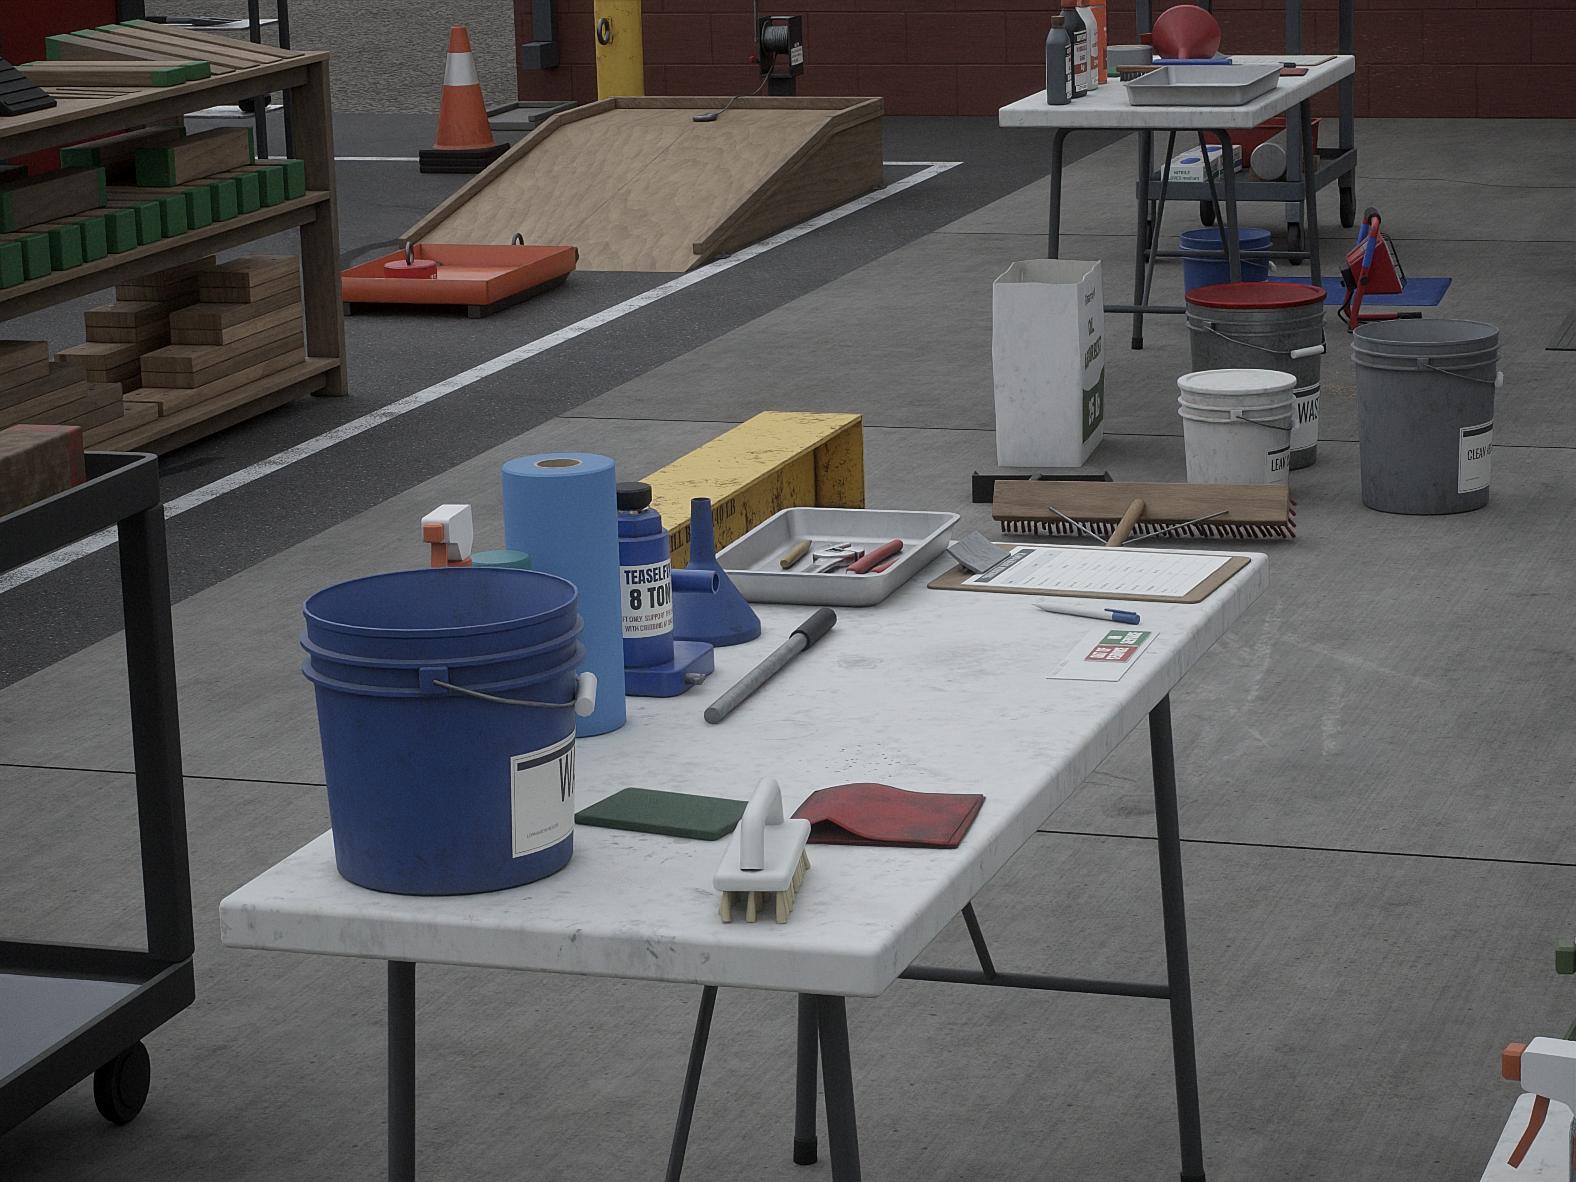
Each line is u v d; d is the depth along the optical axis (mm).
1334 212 12692
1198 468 8442
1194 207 12915
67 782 6610
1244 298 8737
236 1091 5137
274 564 8181
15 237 8625
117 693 7181
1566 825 6085
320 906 3428
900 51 15708
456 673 3384
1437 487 8246
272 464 9219
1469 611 7441
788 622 4378
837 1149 3479
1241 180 11926
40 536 4644
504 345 10735
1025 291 8807
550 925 3357
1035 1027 5273
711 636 4275
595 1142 4917
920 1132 4913
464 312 11310
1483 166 13669
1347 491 8526
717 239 12168
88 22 14402
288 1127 5004
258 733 6876
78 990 5025
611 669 3941
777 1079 5113
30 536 4622
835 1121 3474
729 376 10152
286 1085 5153
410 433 9539
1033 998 5387
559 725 3463
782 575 4436
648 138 13259
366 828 3446
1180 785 6370
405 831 3427
